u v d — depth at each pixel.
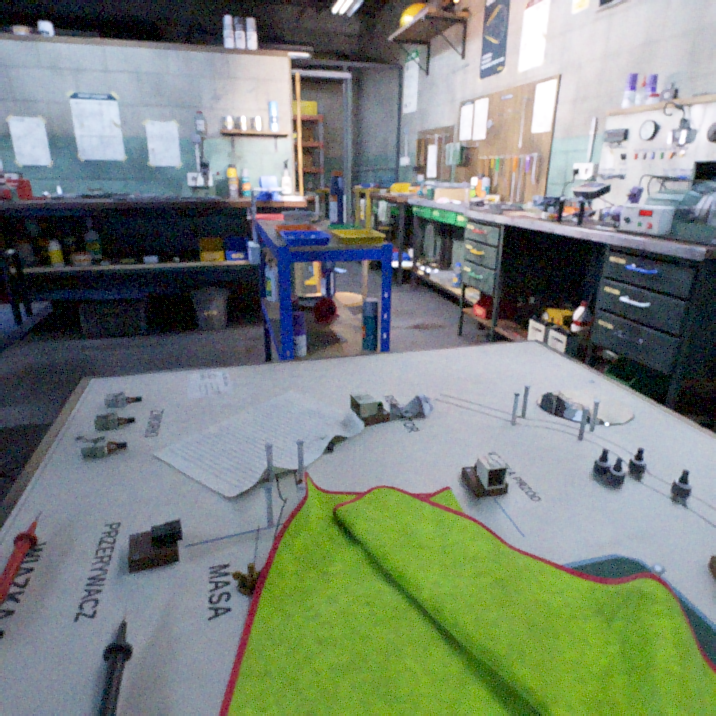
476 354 0.838
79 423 0.599
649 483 0.493
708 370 1.854
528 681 0.276
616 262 2.026
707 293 1.724
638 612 0.307
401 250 4.923
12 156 3.421
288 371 0.760
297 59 5.475
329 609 0.342
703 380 2.299
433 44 4.946
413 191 5.344
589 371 0.771
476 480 0.475
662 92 2.239
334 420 0.610
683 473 0.462
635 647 0.296
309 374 0.750
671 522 0.438
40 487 0.478
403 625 0.330
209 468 0.510
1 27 5.492
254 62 3.601
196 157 3.716
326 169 7.889
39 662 0.308
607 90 2.822
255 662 0.308
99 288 3.852
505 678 0.286
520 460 0.531
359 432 0.583
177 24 6.747
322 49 7.298
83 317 3.381
